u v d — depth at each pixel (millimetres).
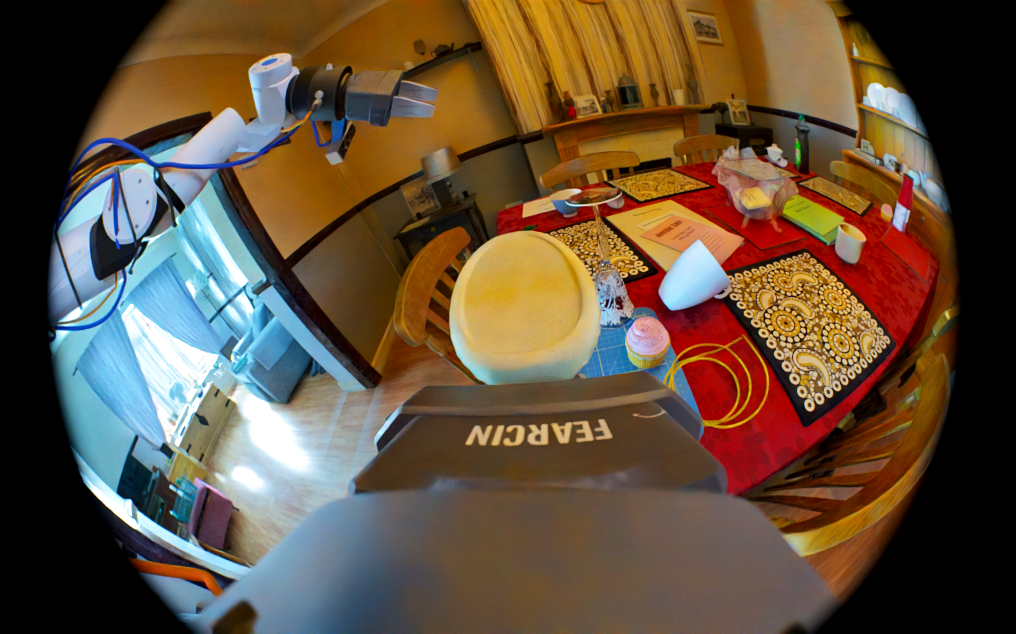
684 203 626
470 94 1509
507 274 143
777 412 185
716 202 577
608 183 915
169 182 103
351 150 1689
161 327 1429
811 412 151
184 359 1838
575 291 126
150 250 1300
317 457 1220
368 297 1775
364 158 1747
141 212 70
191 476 969
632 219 634
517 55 1088
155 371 1265
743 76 1104
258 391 1623
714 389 253
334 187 1587
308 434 1397
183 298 1875
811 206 371
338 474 1096
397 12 1006
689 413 68
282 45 802
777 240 372
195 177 137
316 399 1675
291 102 205
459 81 1440
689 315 353
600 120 1259
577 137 1381
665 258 470
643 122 1281
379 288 1937
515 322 122
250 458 1313
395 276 2213
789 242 352
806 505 101
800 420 157
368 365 1547
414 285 585
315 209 1375
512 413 75
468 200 1814
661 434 51
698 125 1221
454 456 54
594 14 867
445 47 1178
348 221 1708
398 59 1277
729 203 552
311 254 1300
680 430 50
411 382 1518
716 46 997
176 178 110
